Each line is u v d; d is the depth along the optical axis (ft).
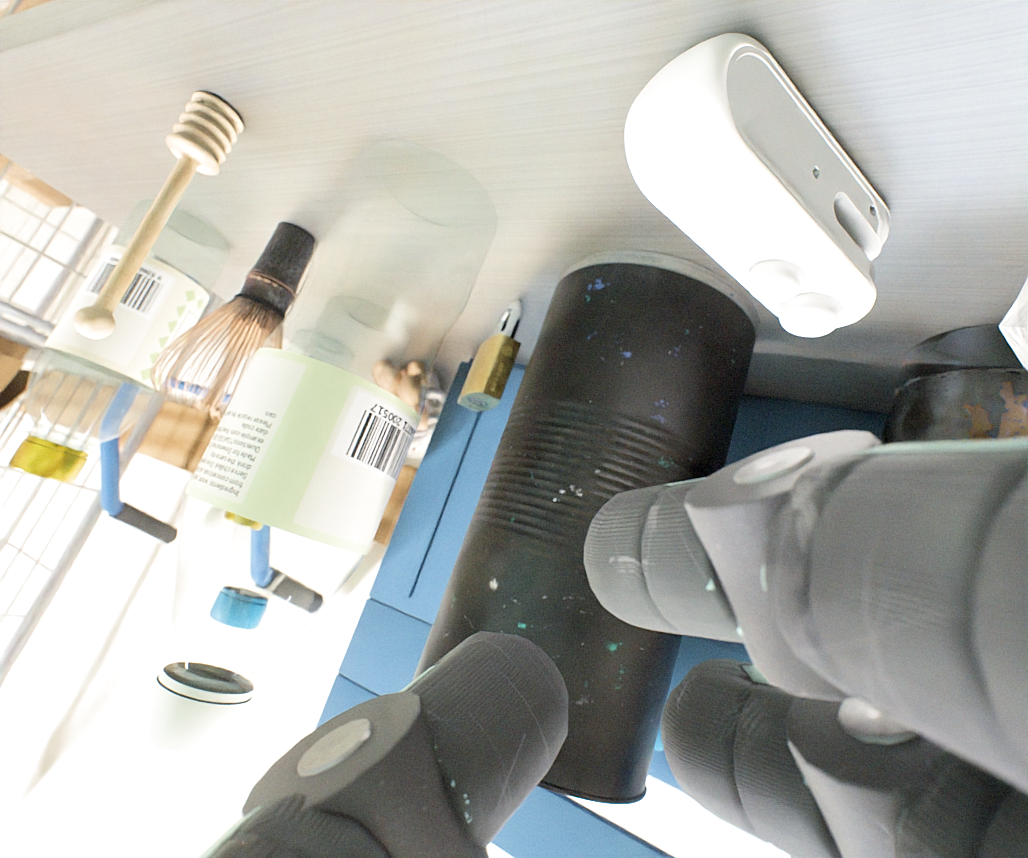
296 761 0.247
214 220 1.142
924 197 0.545
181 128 0.746
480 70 0.578
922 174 0.523
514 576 0.662
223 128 0.773
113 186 1.152
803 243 0.488
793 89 0.469
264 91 0.721
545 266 0.891
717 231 0.501
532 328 1.124
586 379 0.725
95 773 2.884
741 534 0.184
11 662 2.922
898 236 0.599
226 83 0.732
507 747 0.256
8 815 3.010
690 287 0.747
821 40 0.444
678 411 0.708
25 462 1.022
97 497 3.128
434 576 1.183
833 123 0.504
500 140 0.662
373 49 0.599
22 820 2.958
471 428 1.286
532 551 0.665
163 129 0.887
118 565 3.451
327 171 0.842
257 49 0.657
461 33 0.545
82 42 0.758
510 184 0.731
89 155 1.059
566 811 0.915
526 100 0.594
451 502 1.237
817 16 0.430
